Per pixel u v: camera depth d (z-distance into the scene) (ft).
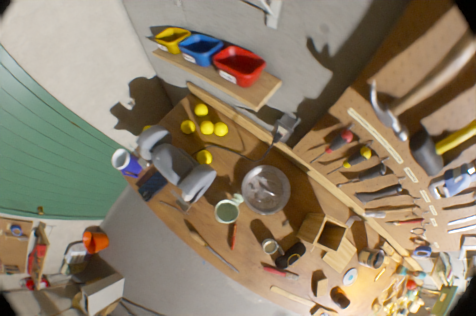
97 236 3.881
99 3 1.120
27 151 1.244
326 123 1.288
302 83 1.225
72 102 1.920
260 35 1.072
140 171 2.386
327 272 1.803
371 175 1.071
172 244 4.532
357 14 0.460
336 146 1.185
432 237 0.720
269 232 2.086
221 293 3.954
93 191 3.628
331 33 0.690
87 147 2.814
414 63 0.353
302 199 2.240
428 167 0.468
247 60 1.298
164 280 4.044
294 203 2.223
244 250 2.001
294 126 1.801
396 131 0.617
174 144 2.546
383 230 1.739
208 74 1.369
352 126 1.061
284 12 0.768
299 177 2.356
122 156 2.168
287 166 2.418
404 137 0.578
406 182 0.890
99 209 4.220
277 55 1.151
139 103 3.620
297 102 1.458
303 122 1.631
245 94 1.281
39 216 1.752
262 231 2.094
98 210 4.187
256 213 2.184
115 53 2.157
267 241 1.913
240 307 3.742
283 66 1.211
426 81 0.292
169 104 4.694
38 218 1.717
